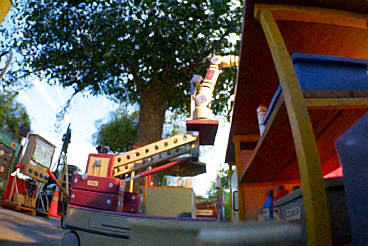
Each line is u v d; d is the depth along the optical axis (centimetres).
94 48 826.3
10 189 263.6
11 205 224.5
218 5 811.9
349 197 17.8
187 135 121.1
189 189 297.8
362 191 15.6
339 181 35.4
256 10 56.8
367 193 14.8
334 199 35.4
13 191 269.5
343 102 41.0
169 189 301.9
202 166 717.9
